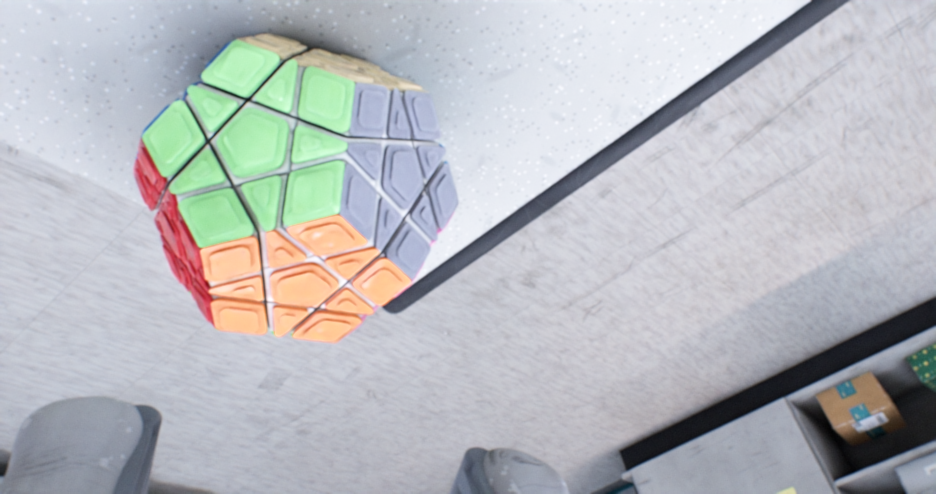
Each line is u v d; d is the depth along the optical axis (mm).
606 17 210
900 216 1823
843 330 2241
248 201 155
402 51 207
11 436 1900
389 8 196
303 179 154
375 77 174
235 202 155
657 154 1503
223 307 169
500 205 263
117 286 1530
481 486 87
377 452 2337
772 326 2145
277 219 154
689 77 232
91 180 223
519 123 235
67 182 1299
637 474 2510
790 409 2268
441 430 2295
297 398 1999
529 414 2314
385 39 203
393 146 170
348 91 159
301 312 176
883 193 1738
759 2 215
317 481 2426
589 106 234
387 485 2549
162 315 1628
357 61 195
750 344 2207
